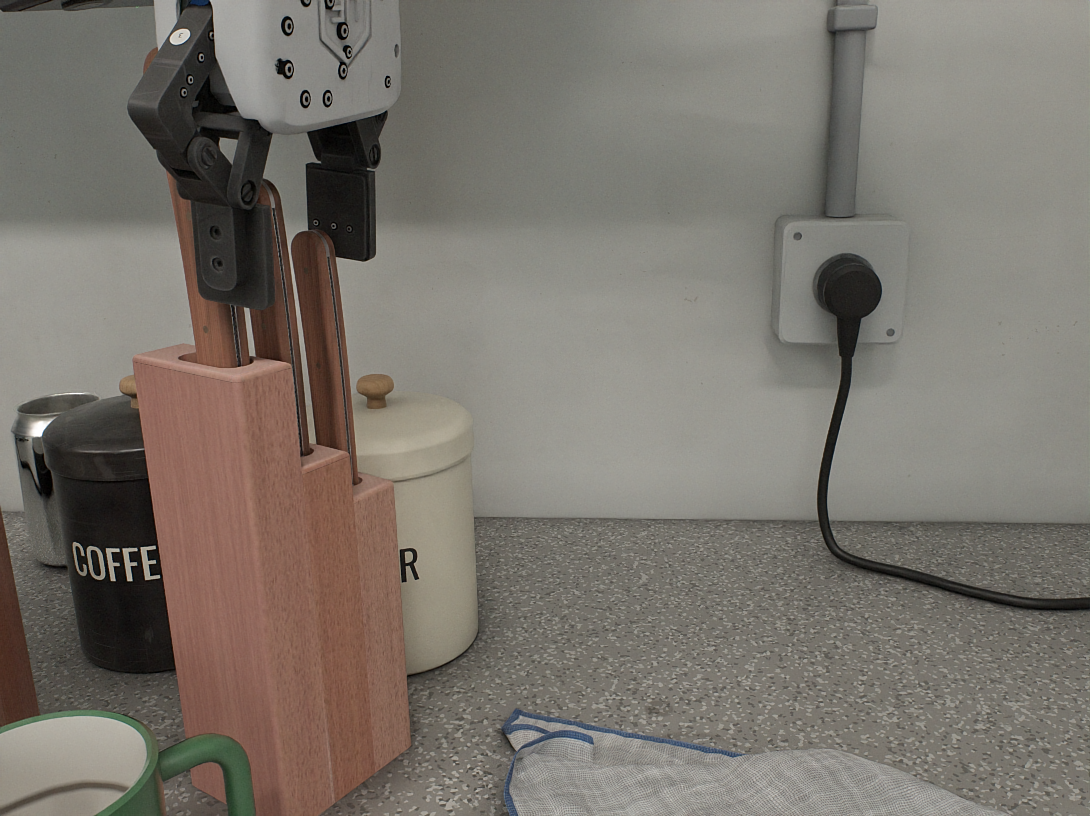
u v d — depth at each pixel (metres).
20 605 0.688
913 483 0.787
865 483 0.790
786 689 0.575
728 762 0.493
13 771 0.392
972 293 0.742
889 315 0.706
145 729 0.384
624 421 0.790
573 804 0.464
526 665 0.604
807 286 0.705
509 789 0.467
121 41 0.733
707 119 0.720
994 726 0.539
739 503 0.802
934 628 0.636
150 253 0.778
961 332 0.751
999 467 0.779
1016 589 0.683
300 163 0.750
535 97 0.724
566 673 0.595
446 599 0.595
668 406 0.783
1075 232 0.725
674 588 0.694
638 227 0.746
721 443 0.789
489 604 0.677
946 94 0.704
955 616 0.650
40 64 0.742
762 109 0.716
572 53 0.714
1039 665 0.594
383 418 0.579
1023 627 0.636
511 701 0.569
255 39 0.347
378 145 0.454
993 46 0.693
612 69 0.715
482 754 0.524
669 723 0.547
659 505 0.808
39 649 0.633
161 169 0.758
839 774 0.472
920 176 0.721
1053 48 0.691
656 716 0.553
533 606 0.673
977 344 0.753
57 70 0.743
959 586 0.676
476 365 0.785
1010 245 0.730
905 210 0.729
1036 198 0.720
